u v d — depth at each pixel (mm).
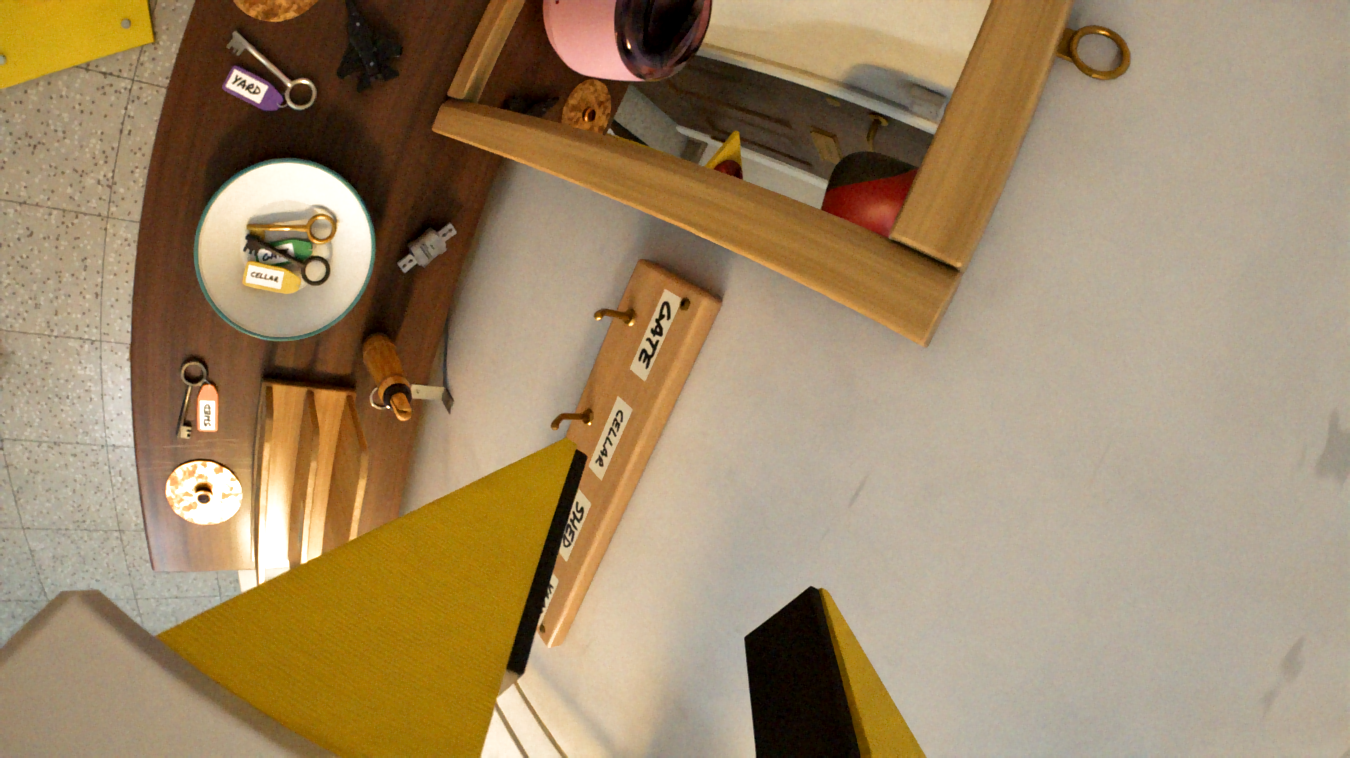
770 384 273
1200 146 134
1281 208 112
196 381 351
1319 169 99
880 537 225
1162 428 148
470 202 473
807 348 260
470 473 502
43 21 355
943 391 212
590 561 341
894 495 223
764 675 68
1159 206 149
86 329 665
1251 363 124
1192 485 137
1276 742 92
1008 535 187
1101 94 163
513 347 458
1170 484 144
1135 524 152
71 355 653
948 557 203
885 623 218
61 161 498
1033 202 187
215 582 1141
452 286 507
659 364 306
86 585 806
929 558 209
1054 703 160
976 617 190
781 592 257
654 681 311
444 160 432
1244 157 121
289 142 326
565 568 354
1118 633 149
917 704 201
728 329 295
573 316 397
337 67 321
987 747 175
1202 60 128
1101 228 167
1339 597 88
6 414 555
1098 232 168
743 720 263
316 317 399
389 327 479
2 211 438
